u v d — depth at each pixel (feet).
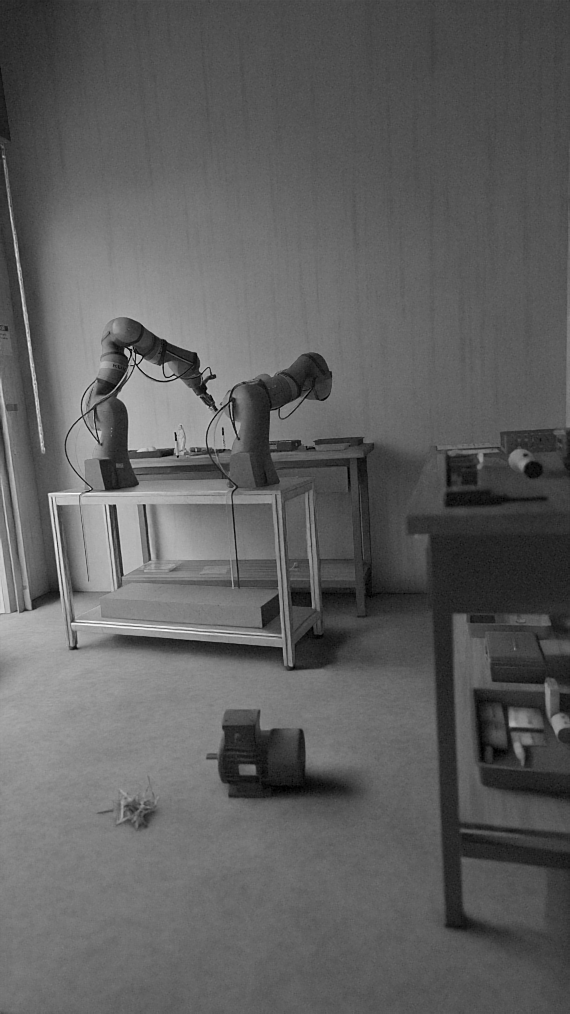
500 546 4.152
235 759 6.298
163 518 13.407
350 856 5.409
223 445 12.551
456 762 4.439
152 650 10.336
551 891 4.925
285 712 7.958
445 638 4.317
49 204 12.888
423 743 7.053
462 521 4.038
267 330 12.258
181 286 12.518
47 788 6.711
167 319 12.692
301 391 9.914
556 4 10.368
